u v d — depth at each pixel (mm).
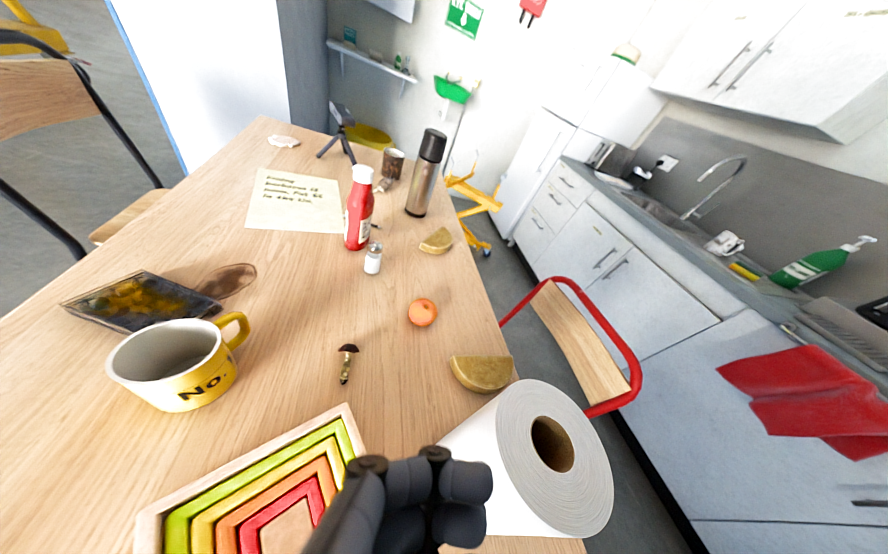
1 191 579
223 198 600
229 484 255
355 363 430
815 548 817
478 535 77
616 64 1548
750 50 1246
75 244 689
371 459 75
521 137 2520
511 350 1528
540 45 2026
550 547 352
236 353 383
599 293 1489
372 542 54
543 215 2002
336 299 507
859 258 1101
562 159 1847
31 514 249
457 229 878
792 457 854
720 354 1009
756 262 1336
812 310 970
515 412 224
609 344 1407
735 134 1471
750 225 1369
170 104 996
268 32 902
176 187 575
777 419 825
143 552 216
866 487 753
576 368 677
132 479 276
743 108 1237
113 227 760
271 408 351
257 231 563
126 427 299
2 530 241
